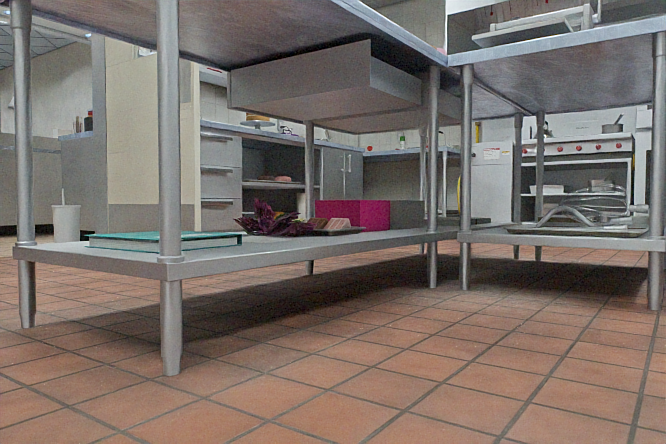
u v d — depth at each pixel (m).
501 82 2.176
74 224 3.633
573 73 2.025
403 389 0.880
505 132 5.096
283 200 4.736
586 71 1.995
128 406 0.805
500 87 2.269
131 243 1.168
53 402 0.821
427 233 1.870
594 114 4.727
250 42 1.639
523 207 4.648
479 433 0.711
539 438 0.696
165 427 0.730
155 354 1.083
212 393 0.861
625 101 2.576
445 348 1.130
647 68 1.950
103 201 3.571
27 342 1.177
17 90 1.279
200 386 0.894
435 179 1.930
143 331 1.279
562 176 4.835
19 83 1.280
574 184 4.775
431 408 0.798
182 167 3.033
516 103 2.613
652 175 1.535
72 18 1.428
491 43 1.880
